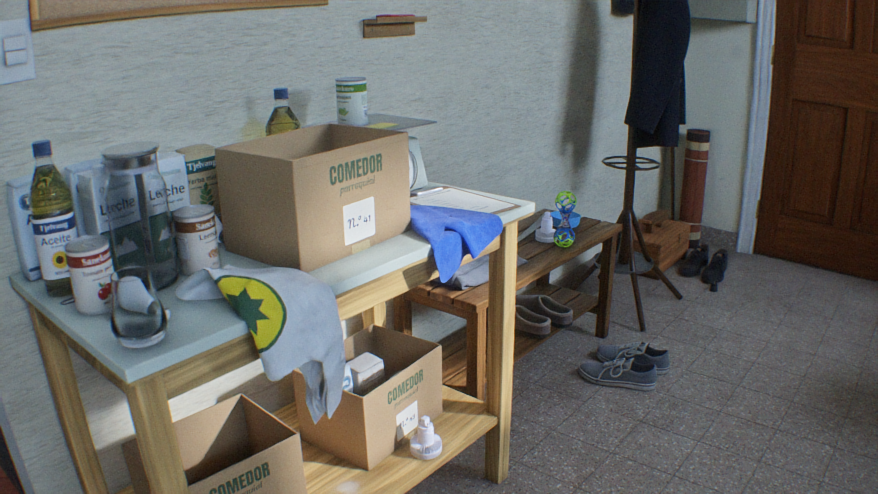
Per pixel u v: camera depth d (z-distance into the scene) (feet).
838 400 6.983
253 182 3.891
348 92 5.215
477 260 6.818
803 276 10.451
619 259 9.332
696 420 6.836
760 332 8.657
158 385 3.097
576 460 6.308
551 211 8.746
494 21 7.298
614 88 9.870
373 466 5.107
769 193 10.964
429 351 5.683
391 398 5.136
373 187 4.211
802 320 8.943
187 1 4.471
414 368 5.326
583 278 9.366
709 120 11.296
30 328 4.099
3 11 3.505
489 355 5.625
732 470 6.010
